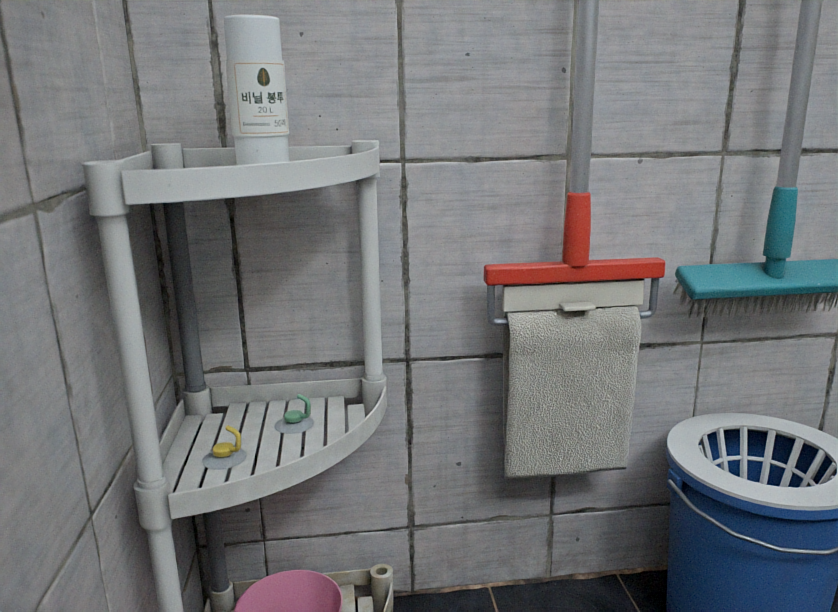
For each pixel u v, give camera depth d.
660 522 1.042
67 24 0.577
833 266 0.892
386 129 0.815
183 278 0.793
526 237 0.878
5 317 0.446
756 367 0.983
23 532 0.455
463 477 0.972
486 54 0.805
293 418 0.799
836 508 0.764
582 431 0.886
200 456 0.742
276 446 0.762
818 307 0.967
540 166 0.853
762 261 0.934
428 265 0.872
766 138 0.882
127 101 0.734
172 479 0.698
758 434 0.973
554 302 0.851
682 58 0.837
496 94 0.820
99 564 0.588
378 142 0.782
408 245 0.861
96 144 0.632
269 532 0.956
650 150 0.866
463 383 0.928
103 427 0.613
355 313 0.878
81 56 0.606
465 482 0.975
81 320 0.574
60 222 0.542
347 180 0.678
